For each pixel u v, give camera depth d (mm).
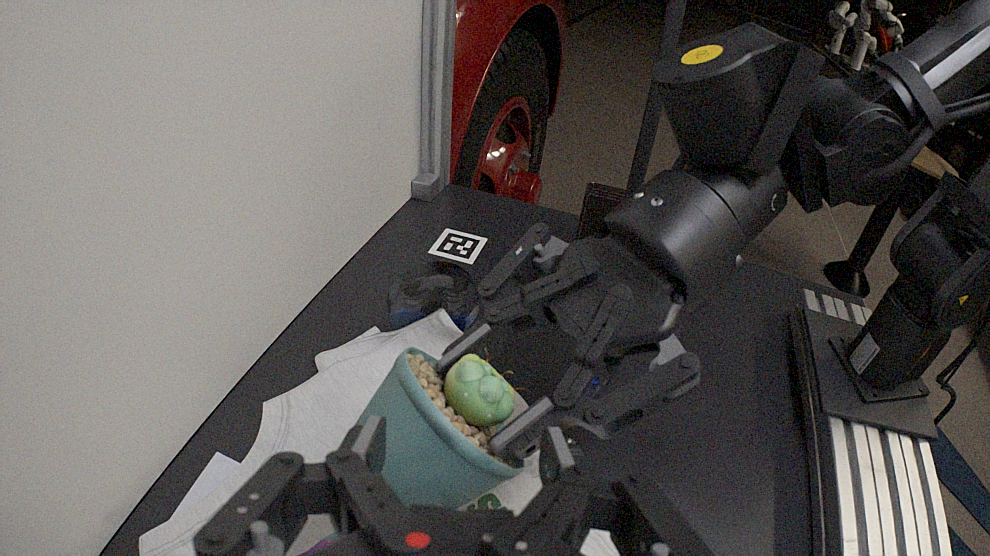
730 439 378
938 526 259
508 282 287
